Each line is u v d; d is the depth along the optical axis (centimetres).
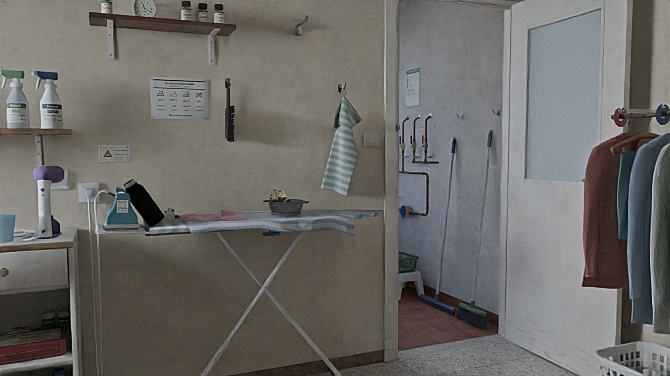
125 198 207.4
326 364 266.3
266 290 250.4
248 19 260.8
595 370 271.9
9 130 208.5
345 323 292.6
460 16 391.9
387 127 293.0
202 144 256.2
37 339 207.1
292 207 240.5
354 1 281.9
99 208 240.4
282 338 278.8
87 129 236.4
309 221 236.2
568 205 284.9
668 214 200.8
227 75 258.7
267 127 268.1
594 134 269.7
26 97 226.5
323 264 285.1
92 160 238.0
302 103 274.5
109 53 237.2
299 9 270.5
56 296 234.2
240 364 270.9
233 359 269.3
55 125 219.7
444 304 396.1
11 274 192.3
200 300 260.9
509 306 331.3
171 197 252.3
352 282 292.5
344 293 291.1
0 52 221.7
